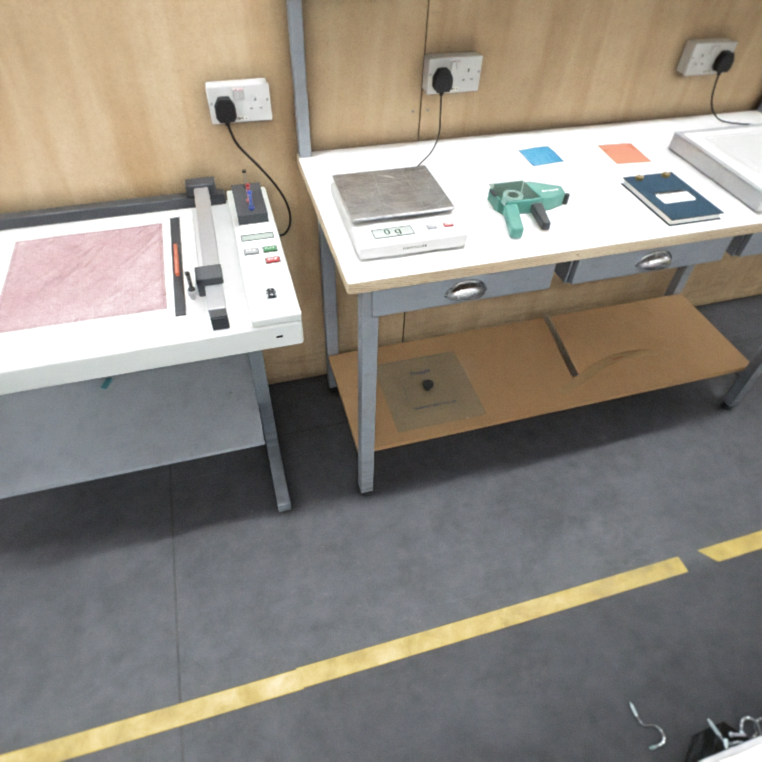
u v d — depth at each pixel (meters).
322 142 1.507
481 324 2.213
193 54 1.274
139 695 1.406
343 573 1.642
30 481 1.456
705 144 1.509
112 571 1.621
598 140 1.617
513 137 1.610
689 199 1.361
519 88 1.552
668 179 1.428
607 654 1.511
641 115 1.726
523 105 1.593
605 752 1.355
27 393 1.658
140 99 1.309
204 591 1.591
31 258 1.307
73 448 1.531
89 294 1.225
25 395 1.653
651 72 1.629
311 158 1.480
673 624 1.570
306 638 1.514
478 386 1.894
